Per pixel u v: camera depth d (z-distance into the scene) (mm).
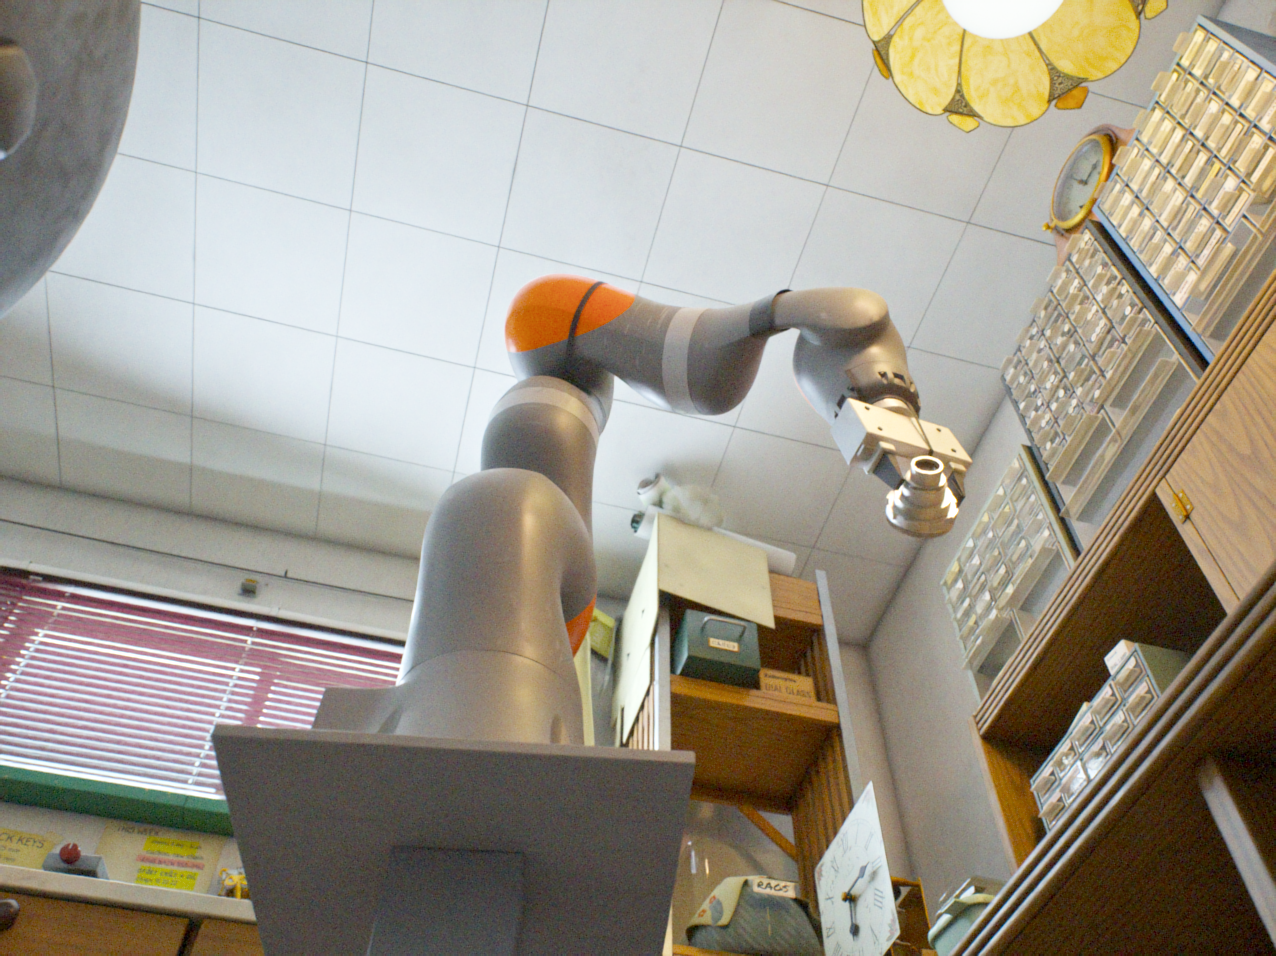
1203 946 868
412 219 2224
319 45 2017
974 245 2256
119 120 755
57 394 2484
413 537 2740
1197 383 1320
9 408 2507
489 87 2062
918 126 2106
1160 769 734
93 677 2208
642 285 2312
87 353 2418
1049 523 1638
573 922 873
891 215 2217
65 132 684
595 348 1363
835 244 2255
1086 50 1729
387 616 2607
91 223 2231
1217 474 1249
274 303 2341
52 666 2209
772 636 2416
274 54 2027
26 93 519
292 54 2027
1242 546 1183
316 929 880
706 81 2055
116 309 2350
